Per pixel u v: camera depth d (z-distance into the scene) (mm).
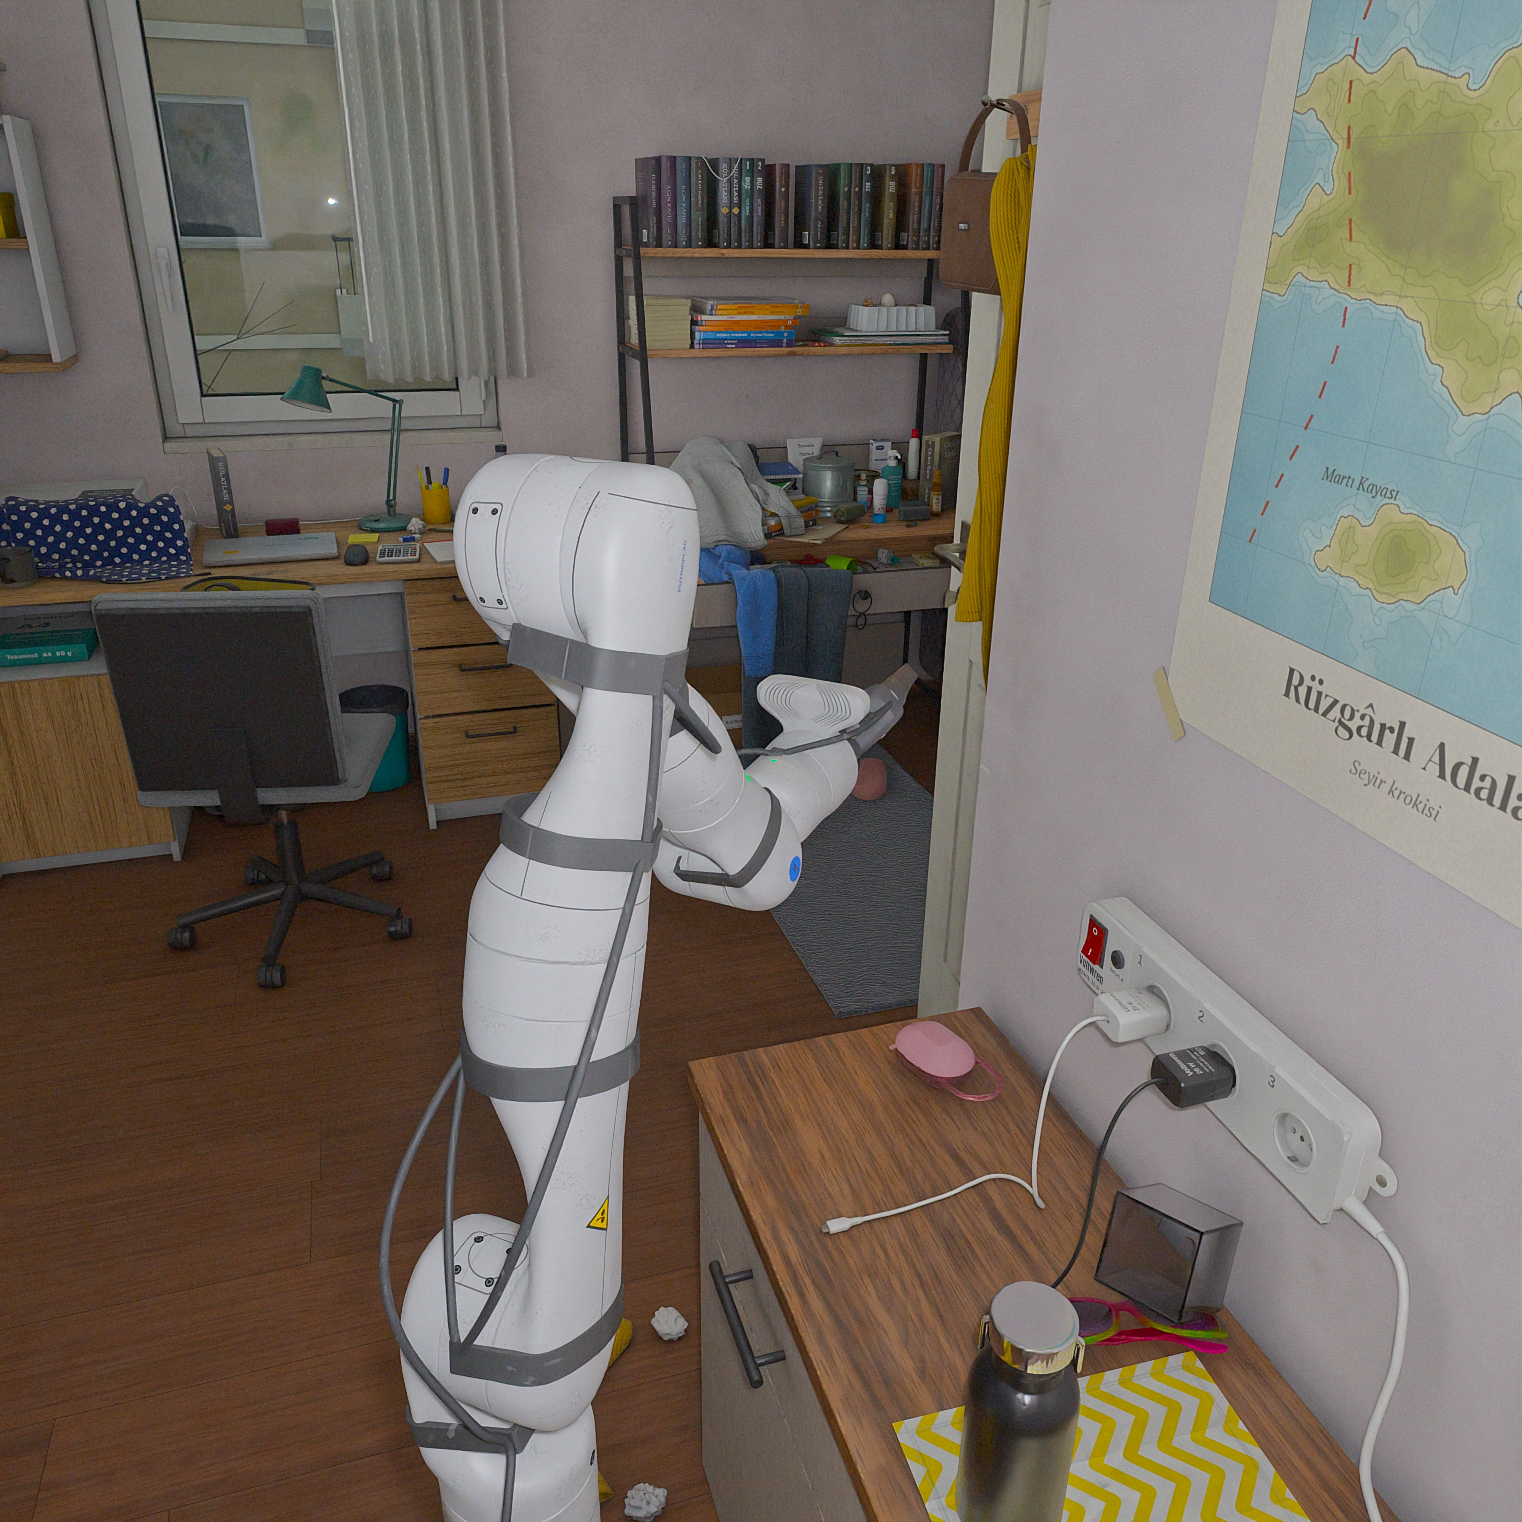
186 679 2412
